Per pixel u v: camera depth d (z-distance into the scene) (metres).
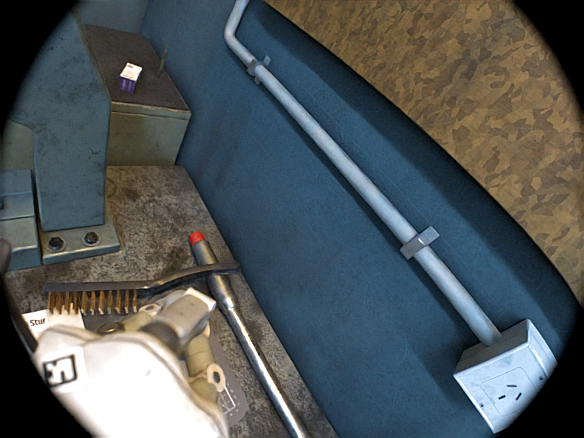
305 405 0.393
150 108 0.505
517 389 0.187
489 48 0.189
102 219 0.383
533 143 0.179
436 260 0.260
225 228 0.547
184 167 0.615
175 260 0.447
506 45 0.180
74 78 0.221
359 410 0.364
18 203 0.308
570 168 0.163
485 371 0.207
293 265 0.423
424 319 0.290
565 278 0.170
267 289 0.475
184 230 0.498
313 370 0.419
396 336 0.315
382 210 0.289
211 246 0.507
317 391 0.418
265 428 0.341
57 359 0.074
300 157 0.388
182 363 0.344
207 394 0.138
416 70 0.232
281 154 0.414
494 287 0.239
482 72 0.196
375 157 0.310
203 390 0.139
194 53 0.564
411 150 0.281
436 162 0.265
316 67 0.351
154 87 0.555
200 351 0.158
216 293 0.423
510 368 0.193
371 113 0.307
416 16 0.224
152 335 0.093
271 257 0.458
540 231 0.182
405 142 0.284
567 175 0.165
